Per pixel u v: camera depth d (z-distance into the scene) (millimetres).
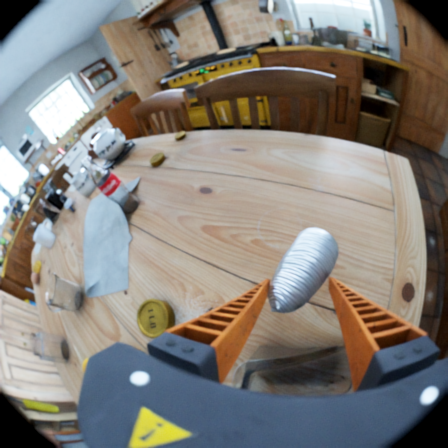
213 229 286
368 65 796
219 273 241
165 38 1370
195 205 328
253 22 965
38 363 441
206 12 884
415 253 147
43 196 739
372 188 228
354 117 1034
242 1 739
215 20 980
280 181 298
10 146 1023
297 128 441
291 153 329
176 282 252
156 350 52
